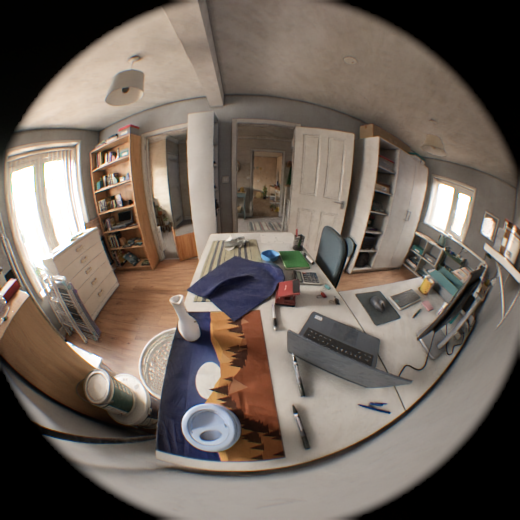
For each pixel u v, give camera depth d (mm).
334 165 1611
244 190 4211
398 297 650
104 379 311
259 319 599
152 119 1208
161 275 2010
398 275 2114
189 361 421
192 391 334
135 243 1958
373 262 2094
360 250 1974
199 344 484
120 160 1250
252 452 190
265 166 7968
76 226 1266
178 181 3740
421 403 179
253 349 483
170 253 2583
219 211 2045
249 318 602
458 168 810
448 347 304
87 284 1089
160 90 775
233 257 1005
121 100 427
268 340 516
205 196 1584
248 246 1159
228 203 2036
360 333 498
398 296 657
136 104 854
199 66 471
